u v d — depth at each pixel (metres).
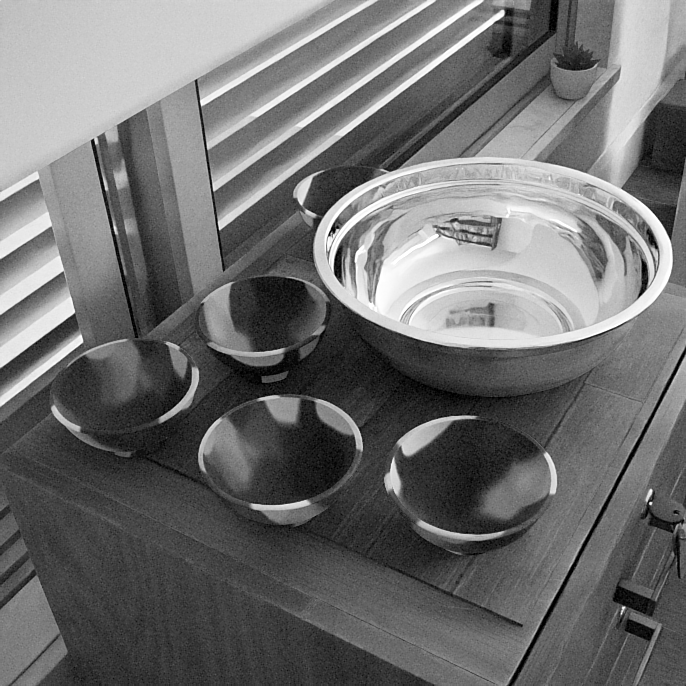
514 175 0.847
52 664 0.889
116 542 0.675
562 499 0.653
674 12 2.313
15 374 1.042
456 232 0.871
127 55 0.730
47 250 1.031
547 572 0.604
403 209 0.849
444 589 0.598
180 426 0.732
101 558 0.705
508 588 0.596
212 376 0.778
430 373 0.691
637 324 0.804
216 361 0.793
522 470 0.634
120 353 0.737
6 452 0.723
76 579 0.756
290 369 0.749
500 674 0.552
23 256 0.994
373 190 0.823
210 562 0.629
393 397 0.746
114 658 0.811
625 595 0.698
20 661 0.892
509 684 0.552
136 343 0.735
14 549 0.993
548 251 0.852
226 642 0.669
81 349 1.121
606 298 0.797
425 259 0.865
